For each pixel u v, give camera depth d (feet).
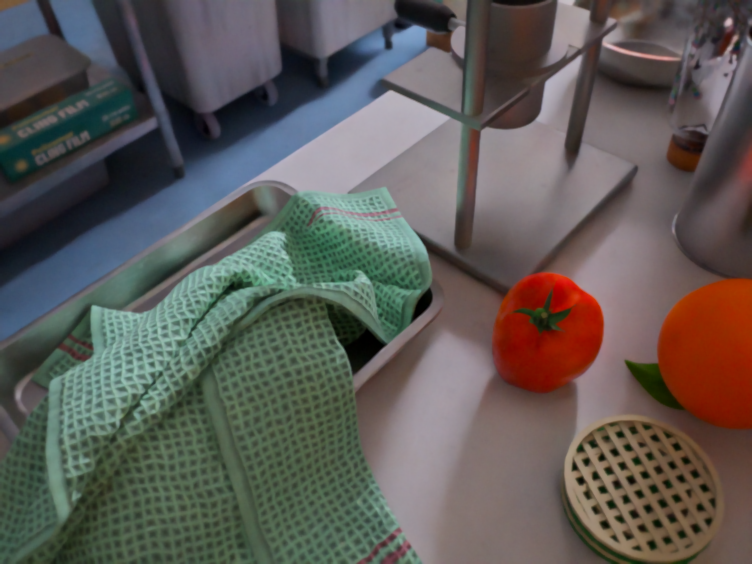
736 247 1.701
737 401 1.261
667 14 2.605
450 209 1.926
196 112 6.220
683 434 1.357
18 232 5.551
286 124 6.569
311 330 1.406
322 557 1.308
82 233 5.620
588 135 2.236
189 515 1.252
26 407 1.593
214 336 1.352
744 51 1.478
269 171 2.181
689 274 1.792
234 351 1.363
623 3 2.623
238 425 1.313
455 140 2.151
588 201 1.923
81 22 8.366
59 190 5.657
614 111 2.325
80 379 1.292
